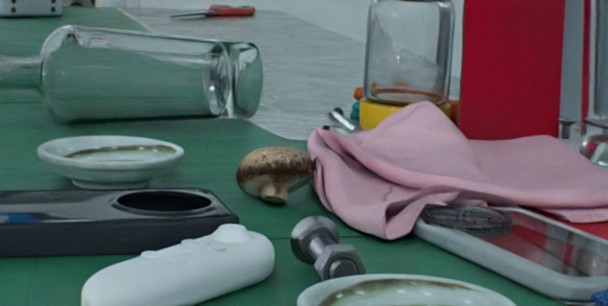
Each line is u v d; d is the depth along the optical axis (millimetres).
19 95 1271
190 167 977
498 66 1115
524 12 1125
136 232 736
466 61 1089
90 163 862
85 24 1943
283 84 1436
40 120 1142
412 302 627
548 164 1008
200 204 827
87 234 728
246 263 677
